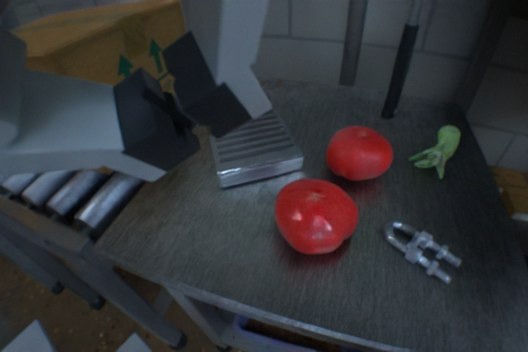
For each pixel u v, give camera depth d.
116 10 0.398
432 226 0.285
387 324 0.213
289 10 0.750
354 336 0.208
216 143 0.368
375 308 0.224
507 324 0.198
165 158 0.055
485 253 0.254
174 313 0.793
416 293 0.231
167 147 0.052
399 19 0.668
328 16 0.726
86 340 0.720
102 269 0.329
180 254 0.273
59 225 0.312
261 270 0.258
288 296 0.238
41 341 0.357
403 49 0.368
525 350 0.179
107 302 0.815
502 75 0.659
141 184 0.388
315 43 0.794
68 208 0.342
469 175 0.343
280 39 0.820
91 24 0.322
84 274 0.354
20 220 0.319
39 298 0.812
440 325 0.207
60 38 0.278
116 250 0.278
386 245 0.272
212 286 0.247
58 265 0.631
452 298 0.224
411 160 0.371
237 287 0.246
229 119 0.053
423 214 0.299
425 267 0.242
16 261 0.665
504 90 0.683
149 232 0.295
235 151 0.352
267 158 0.339
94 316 0.778
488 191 0.319
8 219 0.336
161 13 0.400
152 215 0.314
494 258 0.249
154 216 0.312
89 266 0.309
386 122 0.446
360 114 0.468
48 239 0.299
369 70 0.796
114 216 0.344
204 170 0.371
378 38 0.722
